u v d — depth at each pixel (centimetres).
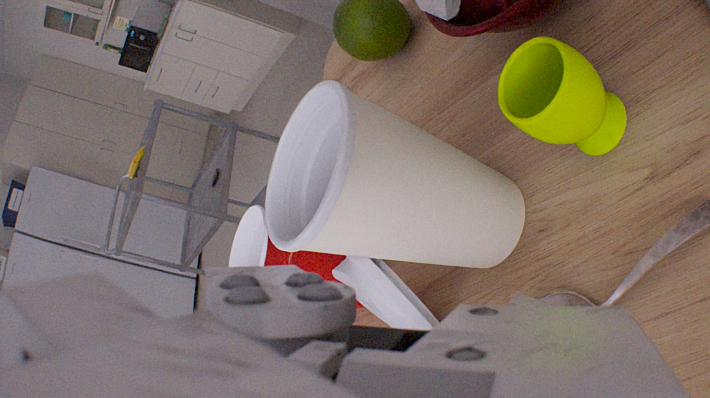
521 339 5.7
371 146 23.0
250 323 6.1
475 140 35.5
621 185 23.9
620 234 23.3
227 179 195.2
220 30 331.8
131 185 236.7
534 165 30.0
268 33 337.5
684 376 17.7
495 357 5.1
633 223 22.7
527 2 25.7
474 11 35.8
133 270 376.3
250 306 6.1
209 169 234.2
